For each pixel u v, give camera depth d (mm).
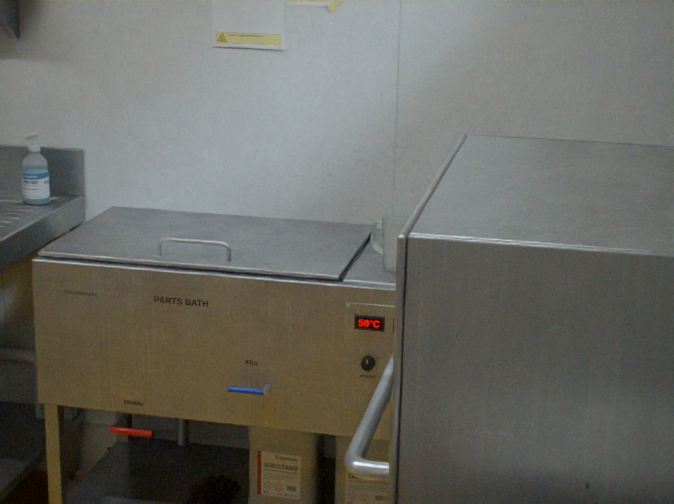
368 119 3387
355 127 3400
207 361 3015
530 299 1412
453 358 1450
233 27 3393
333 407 2978
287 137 3448
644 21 3169
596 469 1450
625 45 3195
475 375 1450
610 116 3250
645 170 1810
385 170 3415
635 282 1381
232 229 3298
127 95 3513
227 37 3403
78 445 3831
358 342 2917
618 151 1948
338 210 3474
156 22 3438
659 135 3237
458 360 1449
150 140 3534
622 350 1405
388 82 3348
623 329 1398
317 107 3407
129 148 3554
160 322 3013
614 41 3198
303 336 2945
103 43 3486
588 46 3215
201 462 3565
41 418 3718
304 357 2959
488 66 3282
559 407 1439
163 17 3430
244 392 2970
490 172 1771
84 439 3821
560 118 3279
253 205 3522
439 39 3289
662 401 1411
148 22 3443
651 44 3181
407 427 1485
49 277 3043
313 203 3483
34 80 3559
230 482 3431
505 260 1406
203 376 3028
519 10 3227
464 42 3278
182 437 3662
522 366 1435
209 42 3422
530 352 1428
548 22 3219
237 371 3005
